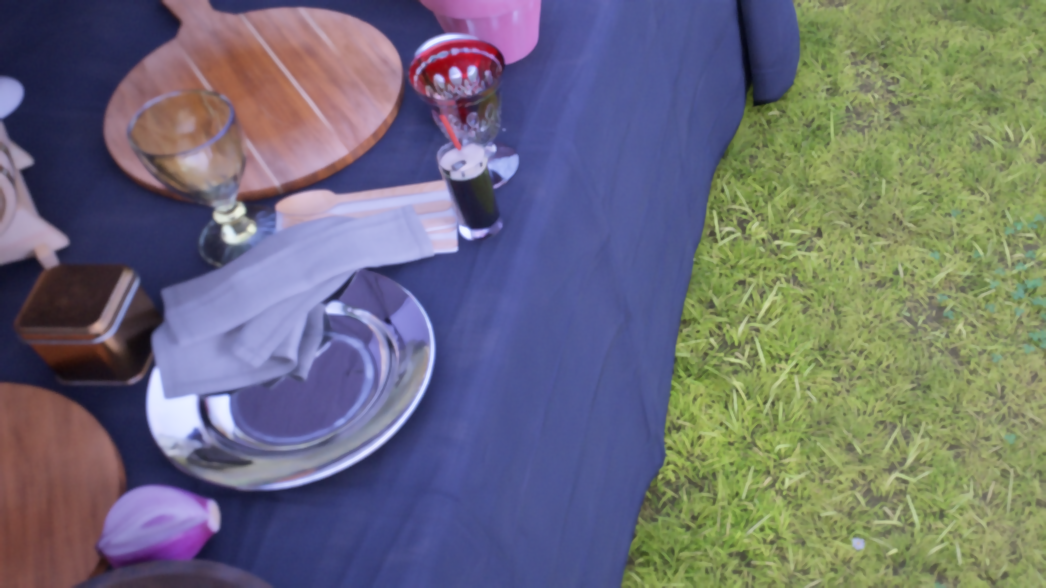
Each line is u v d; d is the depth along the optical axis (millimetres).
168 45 1306
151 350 1034
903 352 1913
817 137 2237
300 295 1046
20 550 893
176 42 1310
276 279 1046
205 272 1102
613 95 1384
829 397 1837
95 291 984
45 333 958
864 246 2065
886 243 2066
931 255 2019
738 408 1829
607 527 1486
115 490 928
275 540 915
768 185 2151
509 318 1070
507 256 1113
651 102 1576
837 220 2111
